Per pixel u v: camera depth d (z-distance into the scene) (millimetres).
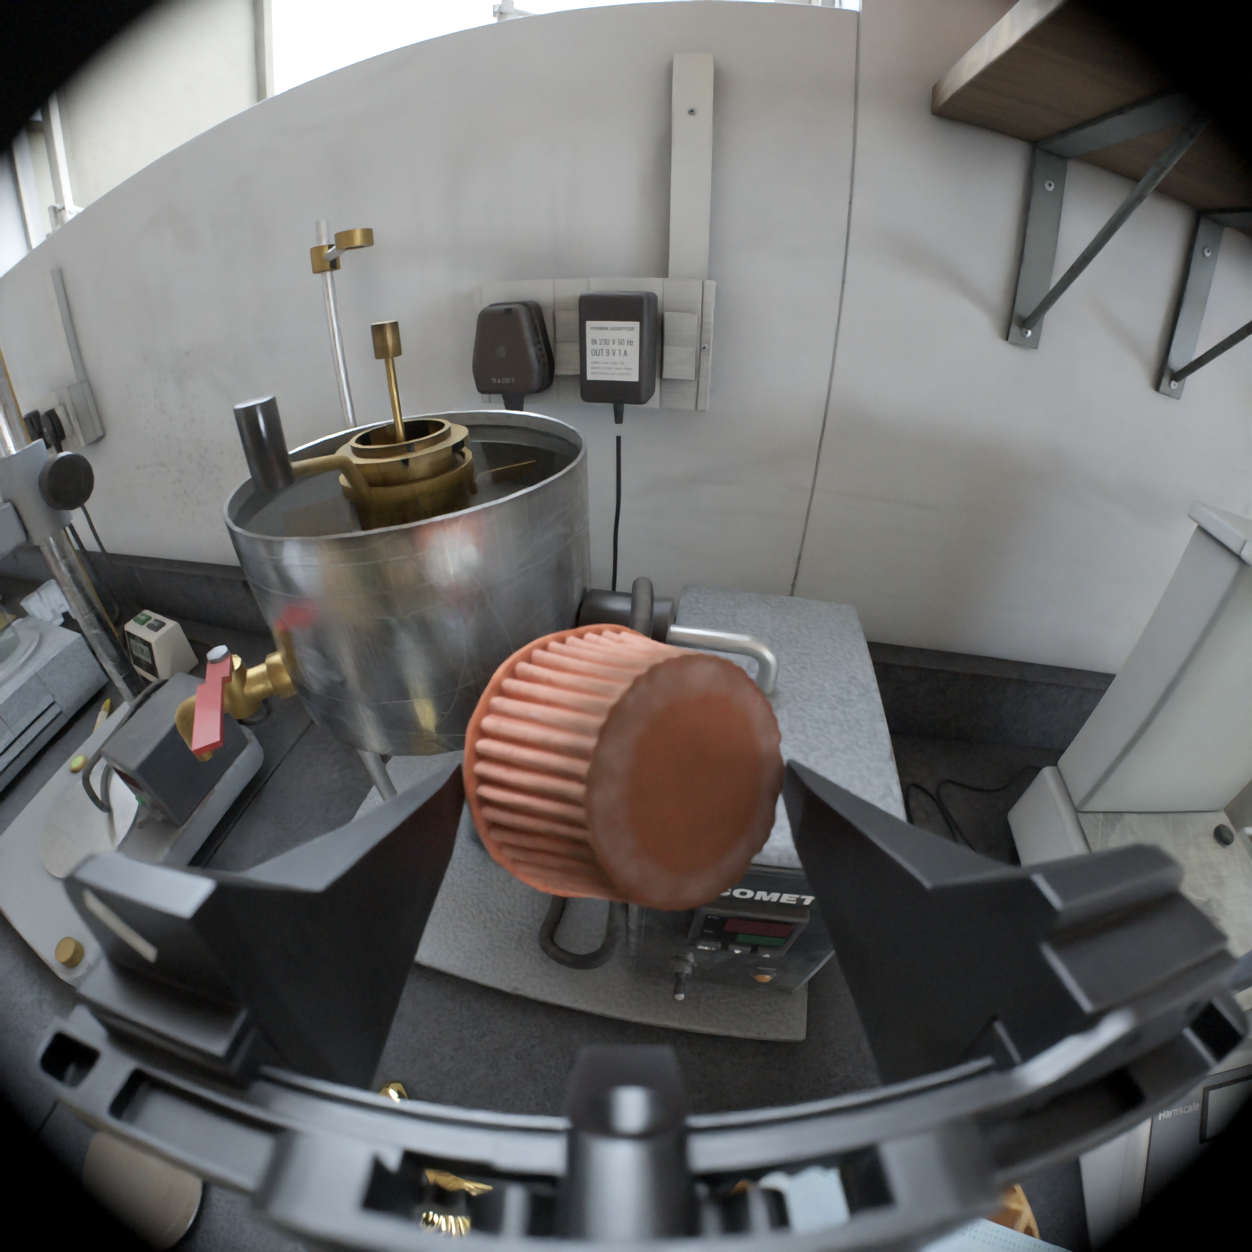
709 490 410
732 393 360
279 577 158
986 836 377
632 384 297
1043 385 295
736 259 303
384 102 256
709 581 459
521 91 249
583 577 230
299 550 149
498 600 184
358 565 153
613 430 396
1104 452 305
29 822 284
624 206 294
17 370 449
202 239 331
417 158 285
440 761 429
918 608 429
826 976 298
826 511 398
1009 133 195
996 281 264
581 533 217
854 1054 252
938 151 223
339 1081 60
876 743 217
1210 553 187
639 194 287
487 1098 234
